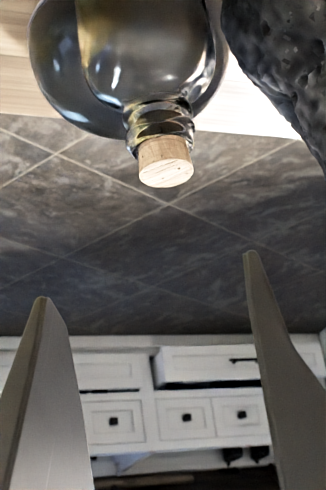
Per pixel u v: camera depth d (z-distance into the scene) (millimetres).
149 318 3017
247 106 386
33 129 1808
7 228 2219
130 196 2146
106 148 1918
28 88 352
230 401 3200
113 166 1997
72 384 188
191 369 3071
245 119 396
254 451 3552
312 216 2405
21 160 1917
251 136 1955
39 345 174
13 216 2162
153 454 3508
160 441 3031
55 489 169
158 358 3105
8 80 345
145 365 3143
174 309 2965
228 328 3243
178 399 3130
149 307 2913
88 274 2575
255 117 396
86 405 2996
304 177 2178
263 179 2158
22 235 2269
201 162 2035
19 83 348
